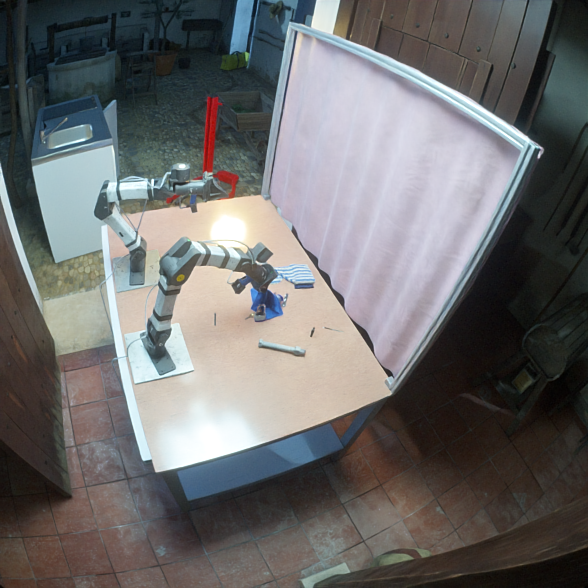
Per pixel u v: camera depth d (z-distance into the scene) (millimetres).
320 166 1599
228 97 4050
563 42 1801
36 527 1260
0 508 1240
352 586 914
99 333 2231
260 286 1419
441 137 990
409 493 1820
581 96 1874
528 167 720
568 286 2431
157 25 6611
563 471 1929
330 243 1689
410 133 1084
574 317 1802
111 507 1495
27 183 3038
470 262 936
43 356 1671
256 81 6548
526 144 691
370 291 1469
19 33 1943
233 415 1220
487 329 2836
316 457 1697
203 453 1102
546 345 1774
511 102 909
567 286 2440
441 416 2212
